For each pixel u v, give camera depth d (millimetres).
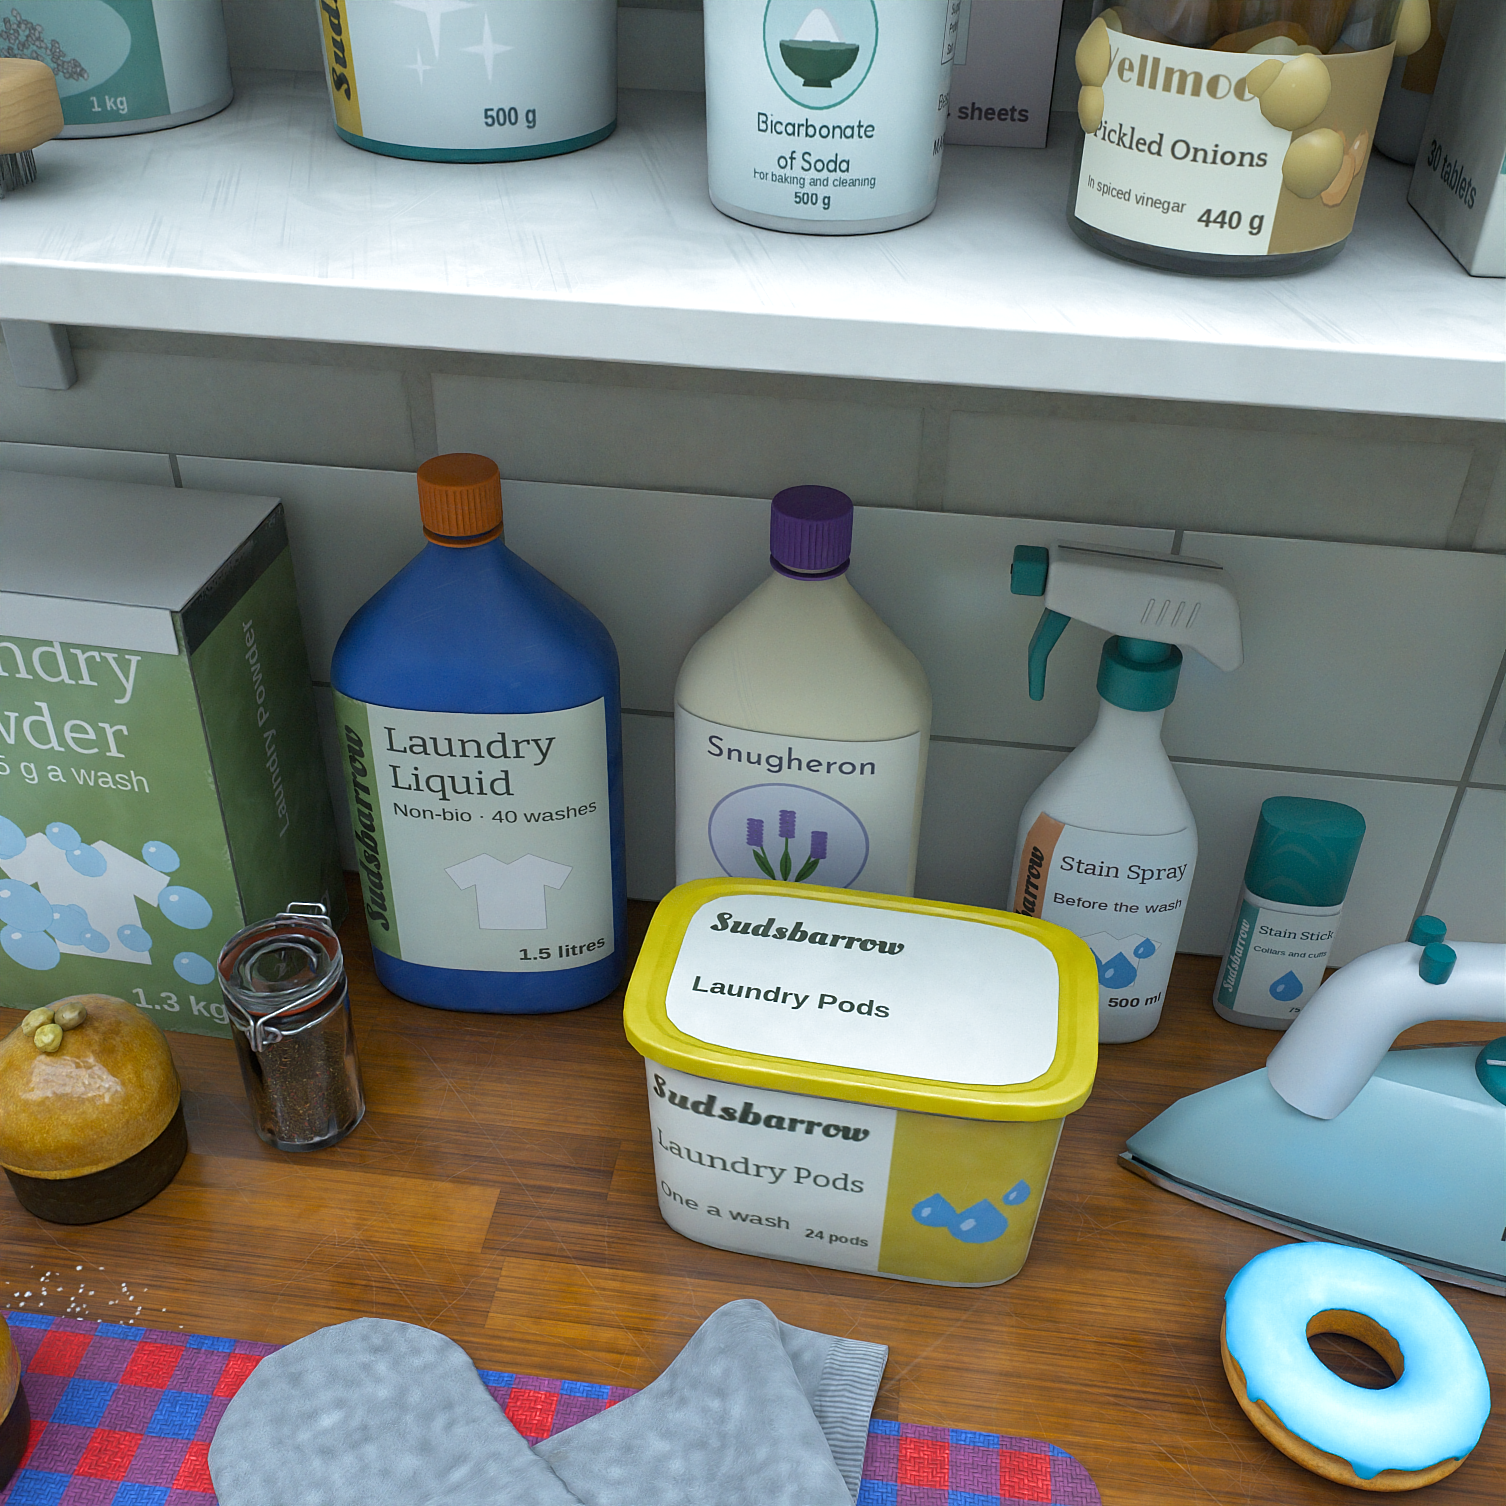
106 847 696
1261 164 413
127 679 640
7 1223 667
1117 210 435
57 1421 593
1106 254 450
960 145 541
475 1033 763
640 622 743
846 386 672
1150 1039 769
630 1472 570
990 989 627
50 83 463
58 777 677
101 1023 657
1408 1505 580
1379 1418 568
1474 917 781
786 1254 656
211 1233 665
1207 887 791
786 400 678
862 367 414
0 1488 567
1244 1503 579
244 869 700
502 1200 682
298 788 749
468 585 658
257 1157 698
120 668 638
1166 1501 579
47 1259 653
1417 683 712
